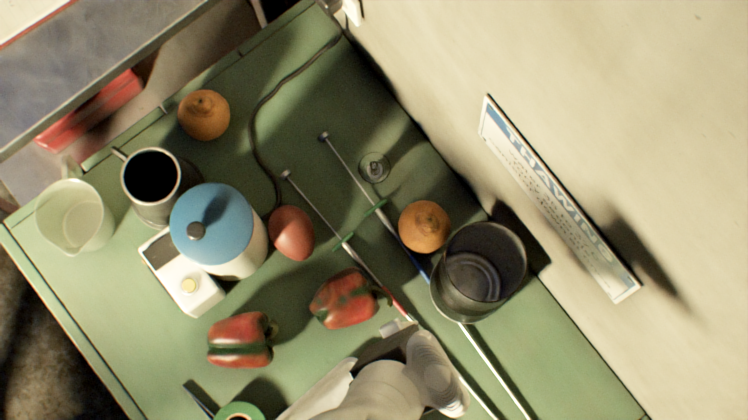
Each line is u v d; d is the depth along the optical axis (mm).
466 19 1225
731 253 991
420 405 1340
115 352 1865
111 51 1848
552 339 1854
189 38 2575
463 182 1891
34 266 1890
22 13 1846
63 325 1875
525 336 1855
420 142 1900
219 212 1703
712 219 976
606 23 889
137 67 2568
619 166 1102
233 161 1902
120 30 1853
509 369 1849
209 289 1790
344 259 1877
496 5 1101
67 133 2475
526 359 1850
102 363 1865
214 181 1899
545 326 1857
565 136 1194
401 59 1662
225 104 1869
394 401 1290
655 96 902
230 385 1854
